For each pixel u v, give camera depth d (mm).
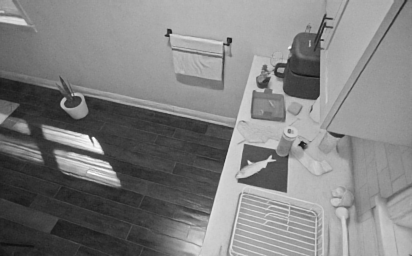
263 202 1155
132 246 1894
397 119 704
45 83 2977
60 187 2206
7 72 3047
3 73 3079
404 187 839
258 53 1830
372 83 639
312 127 1416
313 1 1453
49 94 2937
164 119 2657
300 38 1423
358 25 688
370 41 562
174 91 2434
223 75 2093
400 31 526
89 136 2544
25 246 1837
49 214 2061
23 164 2360
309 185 1203
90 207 2088
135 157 2377
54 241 1930
